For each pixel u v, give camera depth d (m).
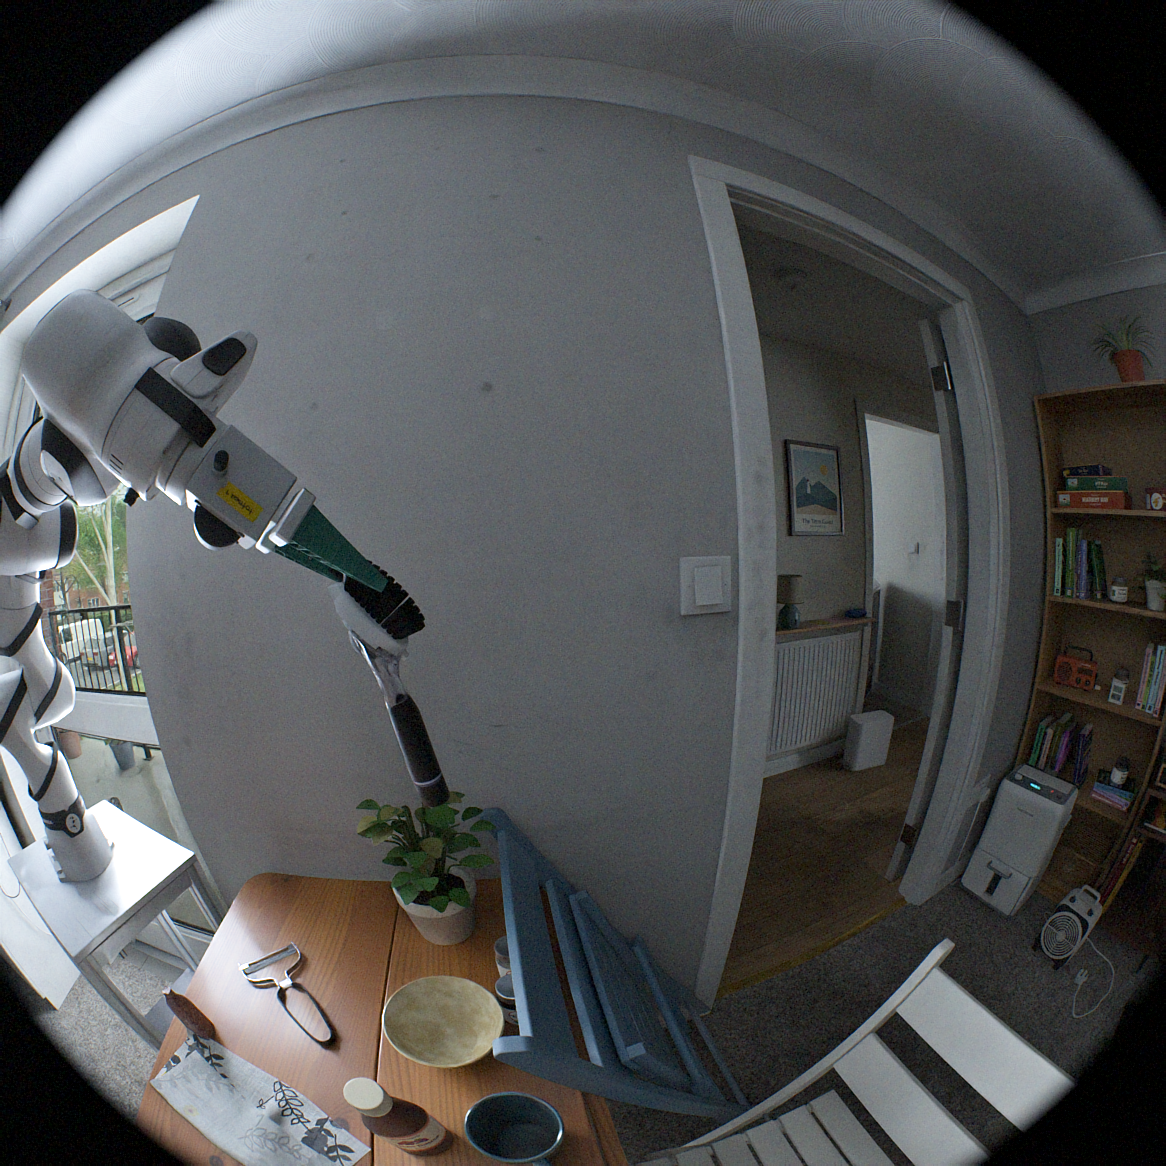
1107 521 0.752
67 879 0.244
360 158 0.459
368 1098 0.131
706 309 0.622
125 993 0.352
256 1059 0.183
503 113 0.496
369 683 0.581
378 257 0.508
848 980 0.796
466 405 0.569
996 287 0.825
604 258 0.580
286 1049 0.220
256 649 0.539
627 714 0.663
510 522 0.599
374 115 0.439
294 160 0.424
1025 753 1.006
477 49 0.365
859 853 1.389
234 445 0.210
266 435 0.510
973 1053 0.129
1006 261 0.723
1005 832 0.843
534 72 0.452
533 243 0.555
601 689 0.650
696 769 0.701
